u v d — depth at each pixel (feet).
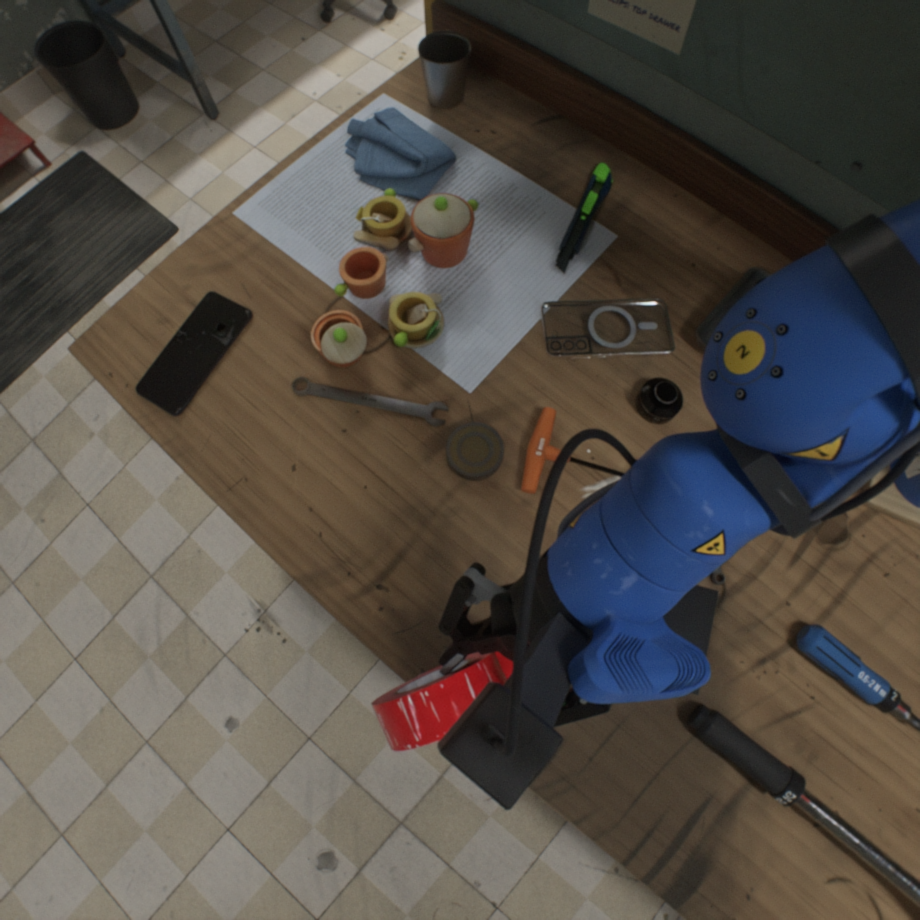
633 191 2.423
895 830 1.662
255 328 2.219
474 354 2.175
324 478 2.033
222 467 2.047
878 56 1.568
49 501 5.030
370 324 2.219
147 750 4.384
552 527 1.977
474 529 1.977
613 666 0.903
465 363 2.164
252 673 4.585
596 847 4.167
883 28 1.515
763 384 0.675
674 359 2.170
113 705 4.490
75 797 4.265
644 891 4.061
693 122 2.227
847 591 1.896
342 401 2.122
